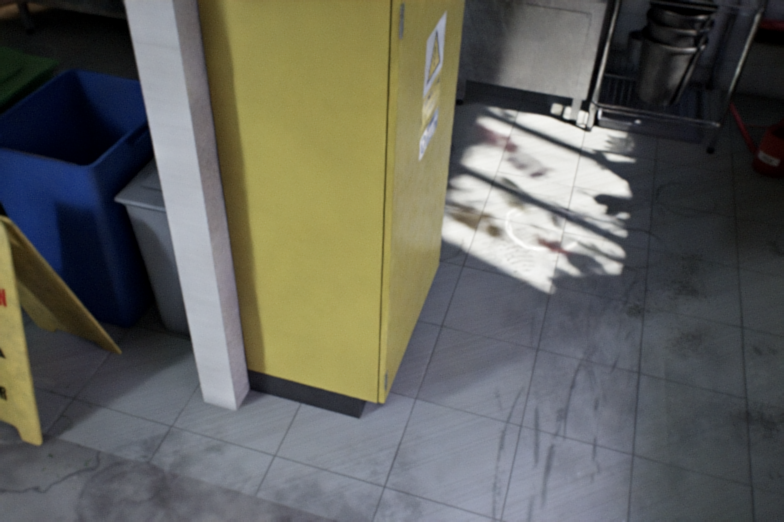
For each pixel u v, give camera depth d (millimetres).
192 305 1909
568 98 3551
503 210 2886
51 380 2206
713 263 2691
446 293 2533
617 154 3204
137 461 2012
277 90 1532
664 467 2049
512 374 2277
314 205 1693
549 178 3055
